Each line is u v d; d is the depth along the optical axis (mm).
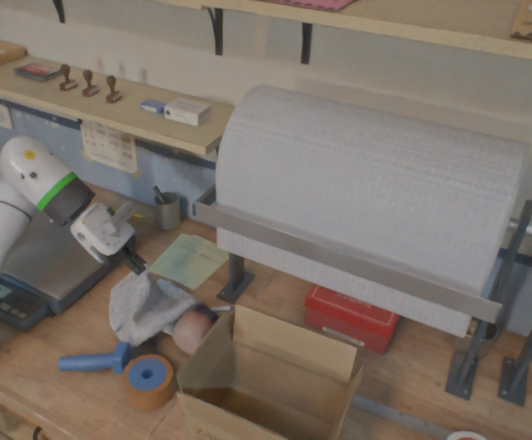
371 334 1136
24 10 1457
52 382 1068
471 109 1015
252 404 1035
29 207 1132
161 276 1343
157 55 1314
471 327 1158
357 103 1122
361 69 1080
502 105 985
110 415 1010
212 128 1166
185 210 1555
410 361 1141
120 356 1064
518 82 952
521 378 1107
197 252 1424
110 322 1171
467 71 984
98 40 1382
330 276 1229
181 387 848
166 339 1171
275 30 1127
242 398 1045
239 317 971
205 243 1458
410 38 748
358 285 1207
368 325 1122
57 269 1255
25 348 1137
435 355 1157
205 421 854
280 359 972
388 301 1166
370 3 837
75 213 1056
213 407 784
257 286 1323
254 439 806
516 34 693
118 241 1074
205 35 1217
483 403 1059
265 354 982
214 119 1205
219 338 949
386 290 1196
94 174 1676
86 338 1166
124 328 1151
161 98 1297
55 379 1074
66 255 1299
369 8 809
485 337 1162
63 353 1129
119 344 1089
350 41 1061
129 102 1271
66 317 1216
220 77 1257
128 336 1124
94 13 1343
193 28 1223
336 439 754
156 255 1412
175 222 1502
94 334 1176
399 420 1019
